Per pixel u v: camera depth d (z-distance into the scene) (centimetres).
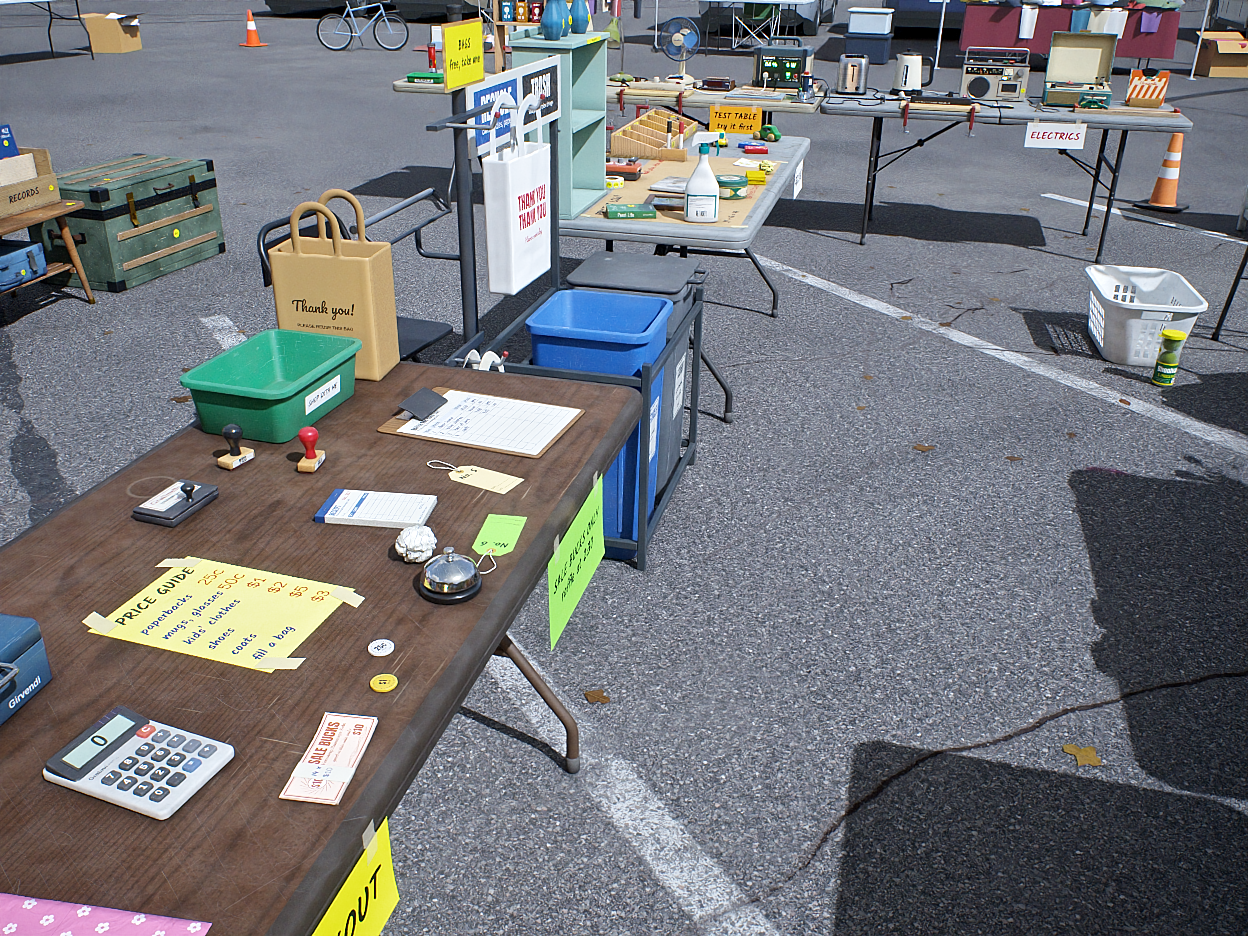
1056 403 410.2
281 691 130.9
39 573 153.7
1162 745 237.5
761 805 219.4
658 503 334.1
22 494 333.3
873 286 542.3
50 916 100.8
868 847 209.7
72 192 498.5
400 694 130.7
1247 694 253.9
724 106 595.0
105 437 370.8
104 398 401.1
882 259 587.3
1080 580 297.8
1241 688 255.9
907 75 612.6
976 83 602.5
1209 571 303.0
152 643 139.2
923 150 884.1
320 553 159.7
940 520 327.0
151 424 381.0
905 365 443.9
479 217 658.7
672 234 336.0
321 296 214.2
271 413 189.6
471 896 197.7
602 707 246.2
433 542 159.1
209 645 139.0
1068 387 424.9
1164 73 582.5
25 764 119.0
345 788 116.2
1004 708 248.0
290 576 153.9
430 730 126.9
